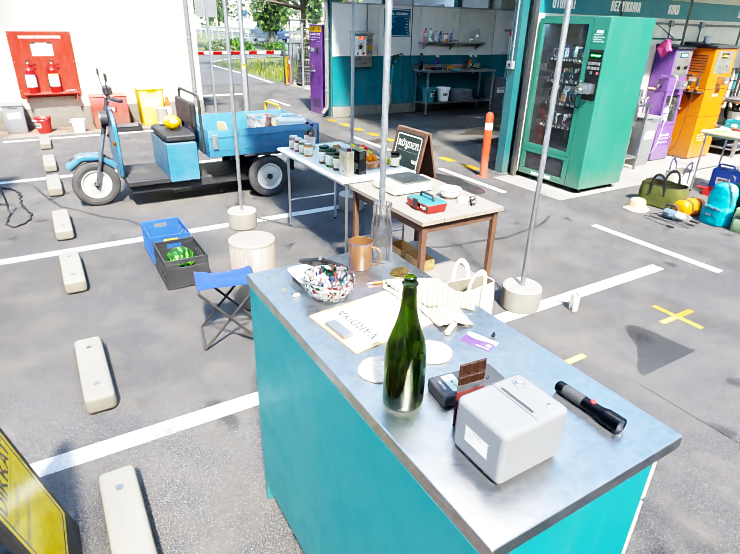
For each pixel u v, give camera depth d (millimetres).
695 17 7339
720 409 2643
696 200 5334
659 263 4288
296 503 1747
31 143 7817
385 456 1082
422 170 5338
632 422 1096
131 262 4092
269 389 1743
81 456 2277
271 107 11466
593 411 1096
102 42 8855
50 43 8479
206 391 2696
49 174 6308
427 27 10679
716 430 2509
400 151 5307
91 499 2076
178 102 5465
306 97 13074
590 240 4718
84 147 7640
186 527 1971
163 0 9073
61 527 1779
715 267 4240
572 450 1020
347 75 10196
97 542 1906
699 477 2242
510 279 3591
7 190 5703
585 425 1085
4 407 2550
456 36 11110
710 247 4629
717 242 4743
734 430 2505
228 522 1996
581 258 4347
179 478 2181
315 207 5387
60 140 8040
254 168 5473
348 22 9799
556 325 3365
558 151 6072
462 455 1003
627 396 2730
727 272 4157
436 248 4474
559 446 1029
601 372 2916
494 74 12013
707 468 2289
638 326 3373
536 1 5835
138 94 9034
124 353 2985
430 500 957
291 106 11657
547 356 1309
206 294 3644
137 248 4342
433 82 11259
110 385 2572
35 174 6297
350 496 1302
